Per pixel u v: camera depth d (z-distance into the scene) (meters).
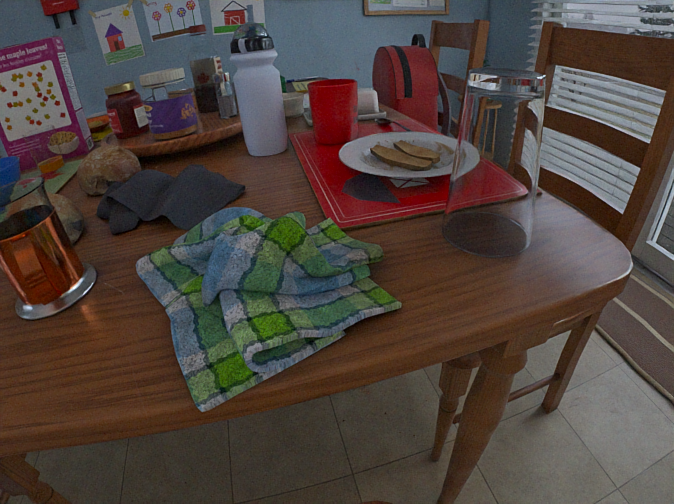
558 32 0.666
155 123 0.575
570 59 0.664
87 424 0.188
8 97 0.608
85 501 0.747
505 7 1.839
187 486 0.802
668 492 0.658
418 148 0.498
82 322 0.264
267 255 0.236
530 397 0.957
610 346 1.066
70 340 0.247
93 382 0.213
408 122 0.686
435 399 0.990
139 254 0.347
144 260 0.289
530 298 0.258
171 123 0.577
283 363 0.217
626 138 0.569
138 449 0.885
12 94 0.608
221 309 0.255
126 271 0.323
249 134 0.557
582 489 0.711
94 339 0.248
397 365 0.230
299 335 0.217
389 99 1.085
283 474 0.832
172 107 0.565
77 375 0.218
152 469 0.837
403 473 0.816
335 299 0.263
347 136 0.582
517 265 0.293
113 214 0.397
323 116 0.561
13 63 0.581
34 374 0.217
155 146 0.568
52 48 0.597
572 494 0.706
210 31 1.693
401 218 0.368
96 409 0.196
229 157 0.587
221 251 0.239
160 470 0.836
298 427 0.945
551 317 0.257
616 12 1.157
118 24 1.540
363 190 0.427
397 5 1.849
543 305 0.251
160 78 0.538
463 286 0.276
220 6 1.641
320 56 1.911
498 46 2.005
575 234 0.327
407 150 0.503
